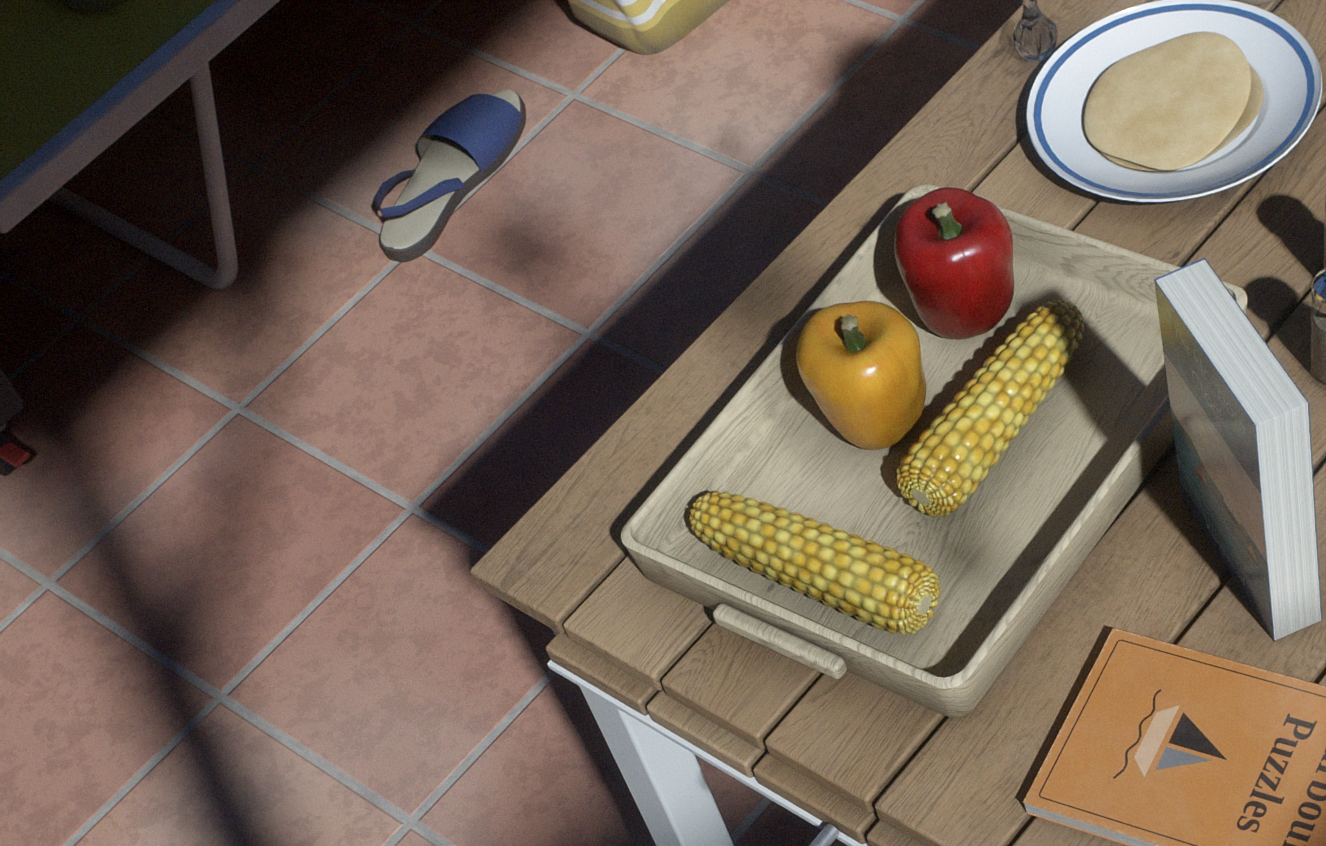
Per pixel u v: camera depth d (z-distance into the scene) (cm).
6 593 275.8
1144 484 157.9
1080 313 162.4
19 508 283.5
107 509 280.7
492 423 277.0
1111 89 176.4
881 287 170.7
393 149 308.9
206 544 274.4
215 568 271.9
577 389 277.5
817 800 149.9
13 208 266.6
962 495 155.7
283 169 310.7
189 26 276.7
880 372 155.5
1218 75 173.9
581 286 287.4
